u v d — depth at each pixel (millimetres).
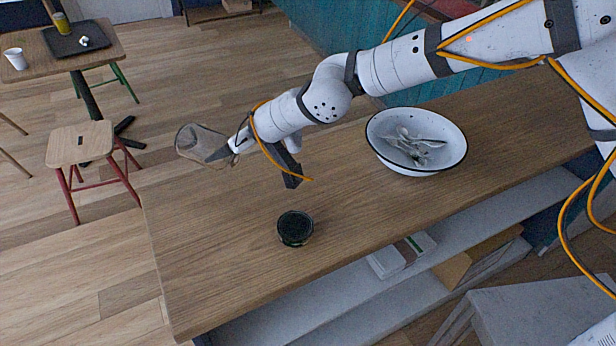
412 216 866
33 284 1822
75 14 3735
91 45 2072
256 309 1129
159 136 2658
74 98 2974
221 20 4137
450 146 1005
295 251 789
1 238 2009
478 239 1335
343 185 933
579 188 538
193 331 672
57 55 1980
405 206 887
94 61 1950
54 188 2277
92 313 1724
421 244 1239
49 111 2842
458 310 794
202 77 3255
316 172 964
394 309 1647
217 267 758
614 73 408
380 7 2508
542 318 708
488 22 386
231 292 719
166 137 2651
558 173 1592
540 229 1831
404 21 2339
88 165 2428
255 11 4228
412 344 1656
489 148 1049
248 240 807
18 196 2225
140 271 1884
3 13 3456
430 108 1186
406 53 461
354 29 2874
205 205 875
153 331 1671
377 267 1188
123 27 3944
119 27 3941
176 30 3923
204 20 4024
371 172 969
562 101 1231
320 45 3469
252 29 3987
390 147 1041
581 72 431
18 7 3477
